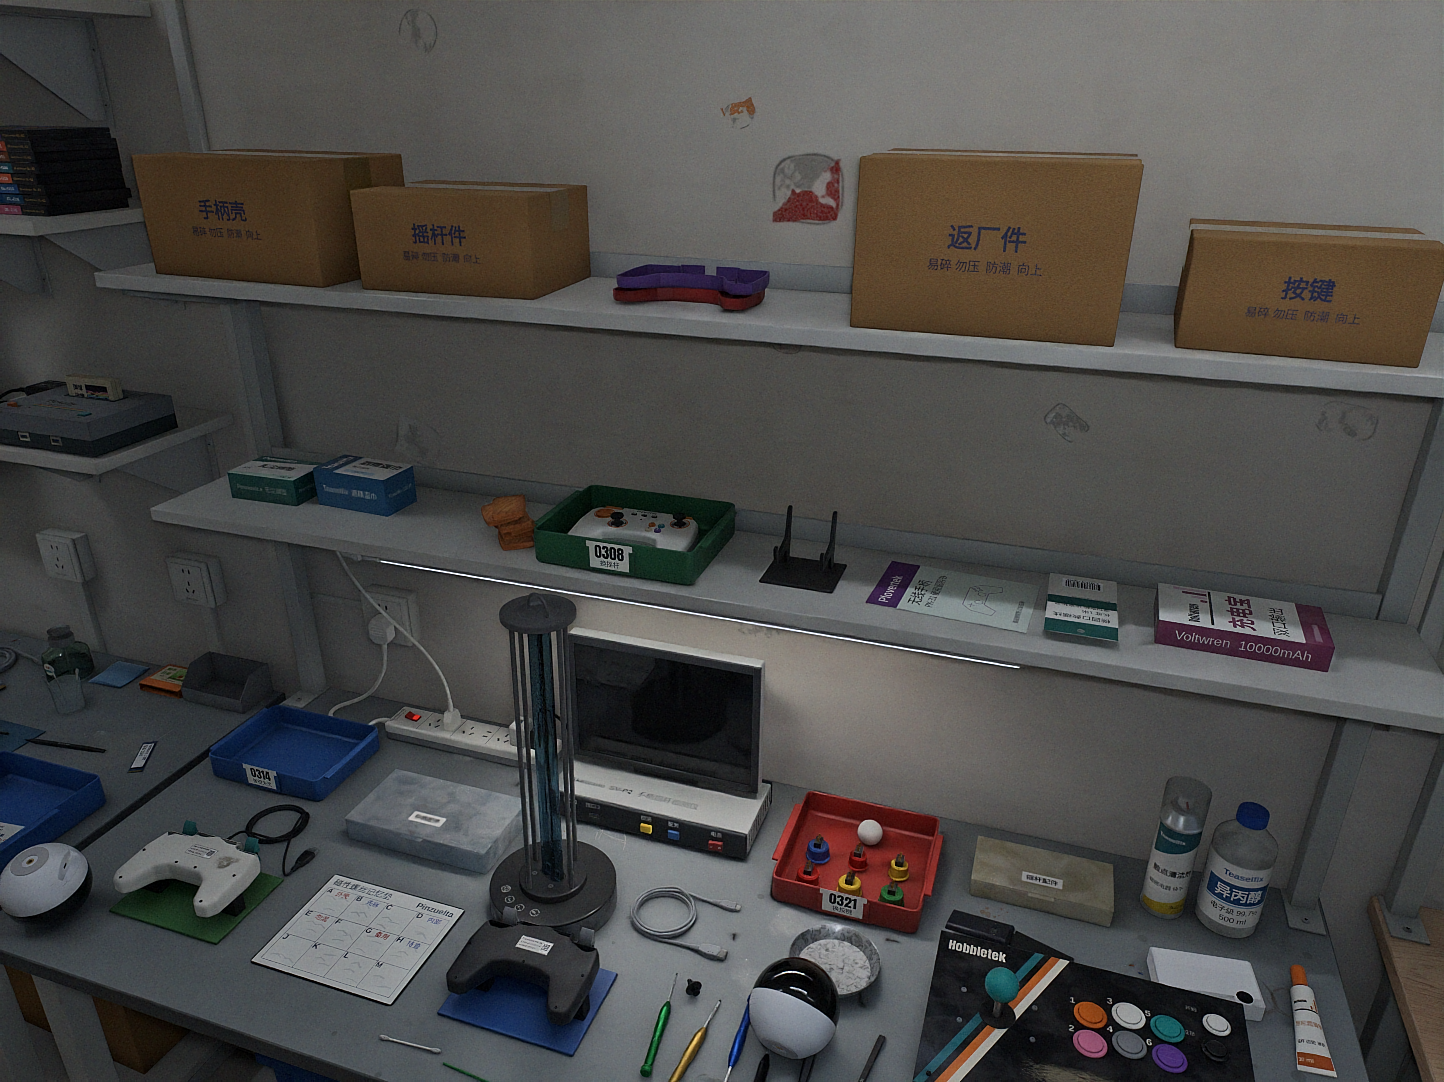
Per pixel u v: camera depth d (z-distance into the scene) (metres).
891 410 1.283
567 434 1.449
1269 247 0.889
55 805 1.525
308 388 1.567
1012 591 1.197
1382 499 1.140
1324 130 1.026
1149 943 1.258
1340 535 1.169
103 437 1.431
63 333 1.687
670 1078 1.070
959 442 1.270
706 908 1.307
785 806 1.495
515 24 1.248
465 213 1.119
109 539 1.845
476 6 1.255
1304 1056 1.107
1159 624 1.079
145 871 1.285
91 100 1.463
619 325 1.081
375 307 1.171
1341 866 1.324
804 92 1.171
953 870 1.374
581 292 1.187
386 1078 1.078
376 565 1.662
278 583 1.730
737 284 1.062
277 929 1.268
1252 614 1.088
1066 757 1.391
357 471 1.401
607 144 1.269
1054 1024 1.066
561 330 1.389
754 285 1.072
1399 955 1.218
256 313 1.508
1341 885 1.334
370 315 1.479
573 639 1.424
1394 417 1.105
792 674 1.483
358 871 1.364
